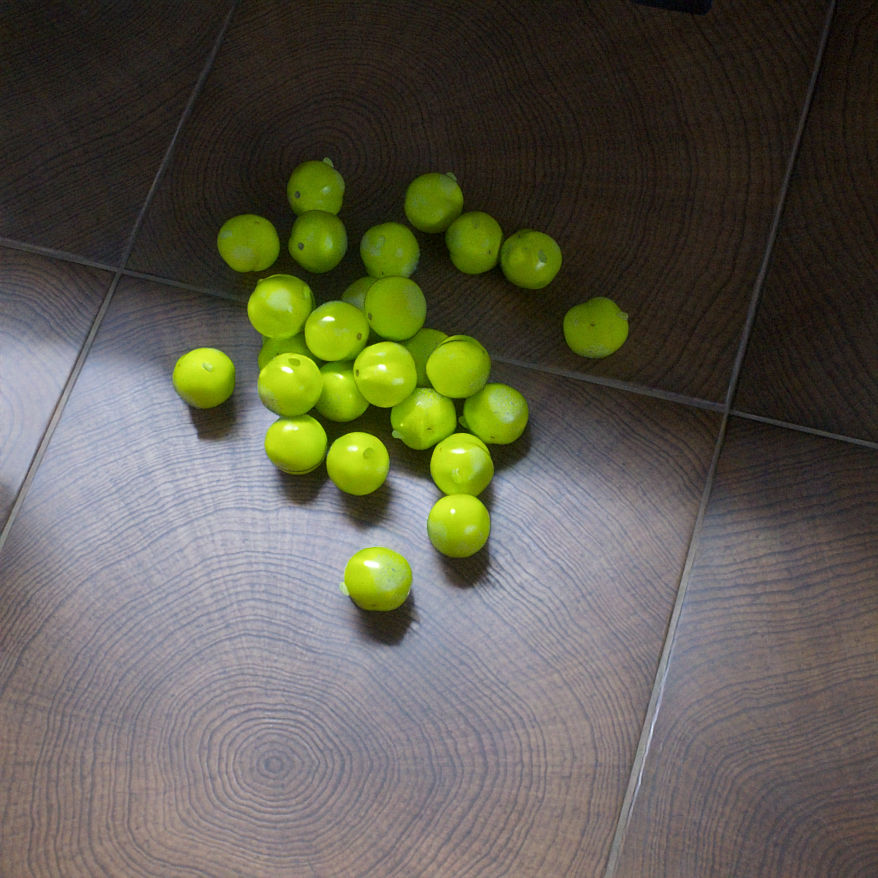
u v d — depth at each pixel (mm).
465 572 820
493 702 791
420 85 946
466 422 834
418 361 839
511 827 766
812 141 913
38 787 788
